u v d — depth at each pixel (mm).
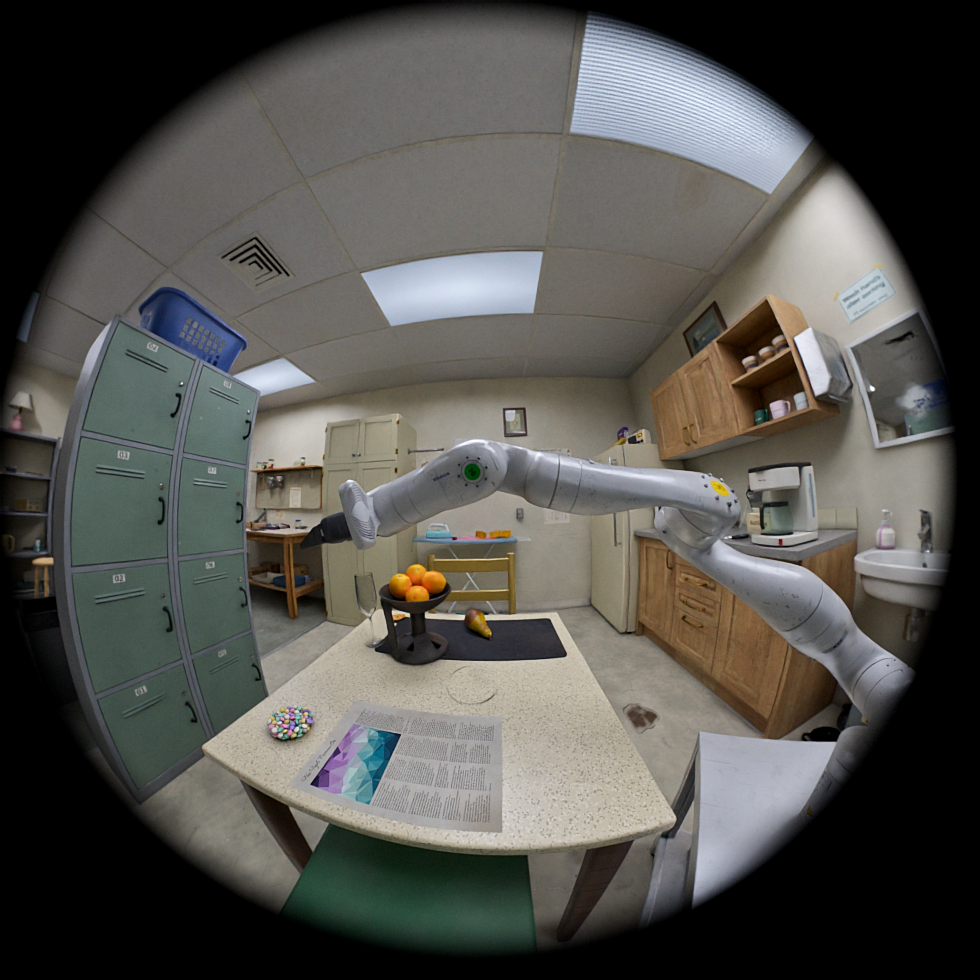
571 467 266
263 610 1962
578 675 440
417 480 296
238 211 590
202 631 617
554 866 253
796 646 143
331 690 378
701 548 246
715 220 666
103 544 320
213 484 784
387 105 366
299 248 929
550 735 286
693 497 226
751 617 649
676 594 1193
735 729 517
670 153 443
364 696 379
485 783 206
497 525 2537
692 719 675
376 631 676
